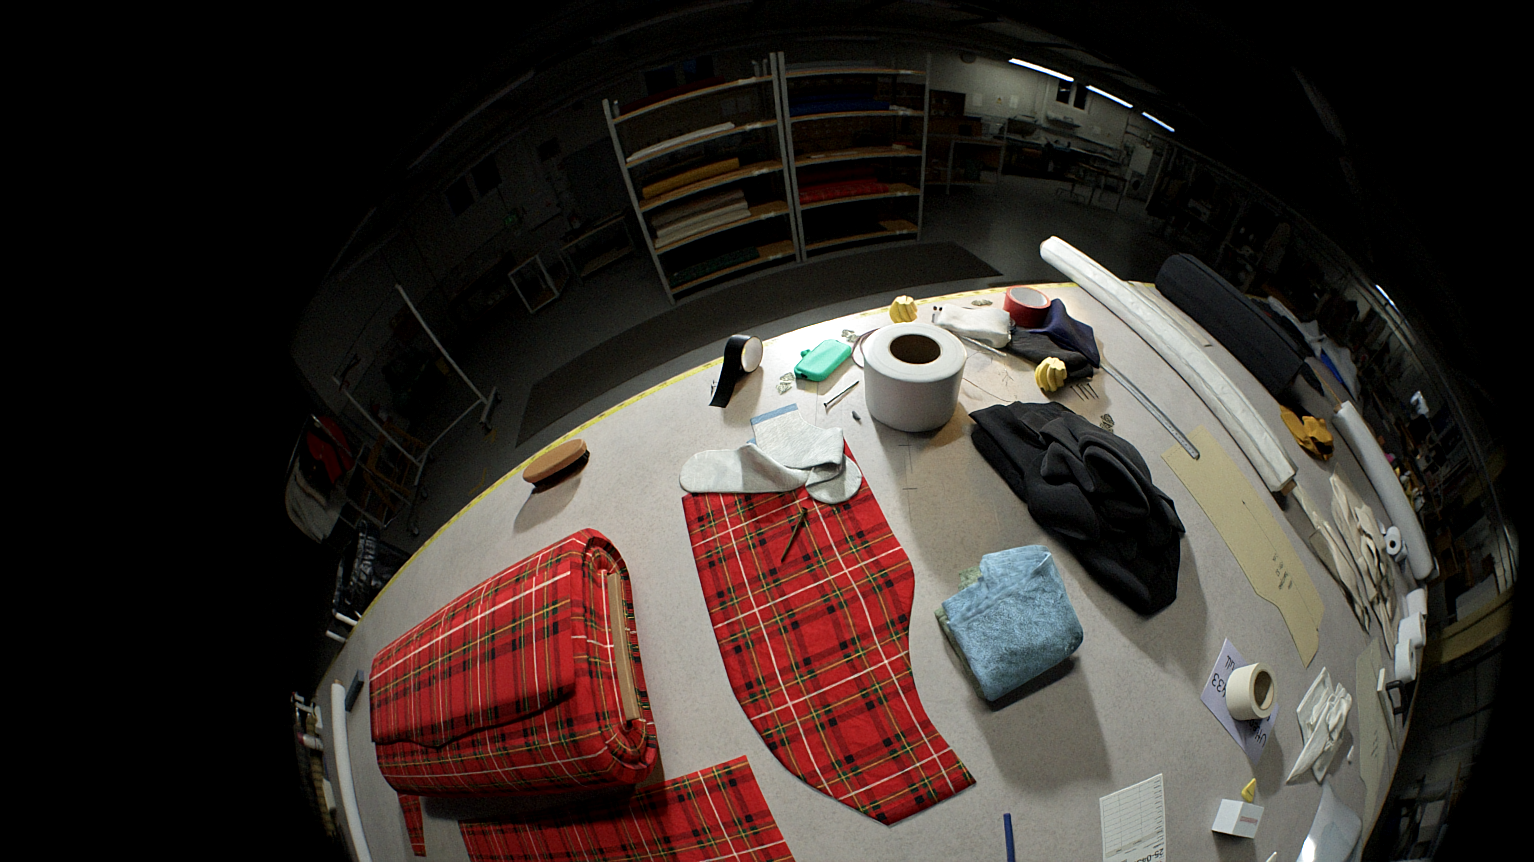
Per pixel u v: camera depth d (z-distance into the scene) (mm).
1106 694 403
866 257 2571
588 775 256
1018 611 388
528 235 2744
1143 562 454
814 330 692
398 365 1504
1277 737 342
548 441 1782
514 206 2154
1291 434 642
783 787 363
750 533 495
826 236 2476
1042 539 494
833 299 2248
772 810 350
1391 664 332
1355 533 486
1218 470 559
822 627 443
